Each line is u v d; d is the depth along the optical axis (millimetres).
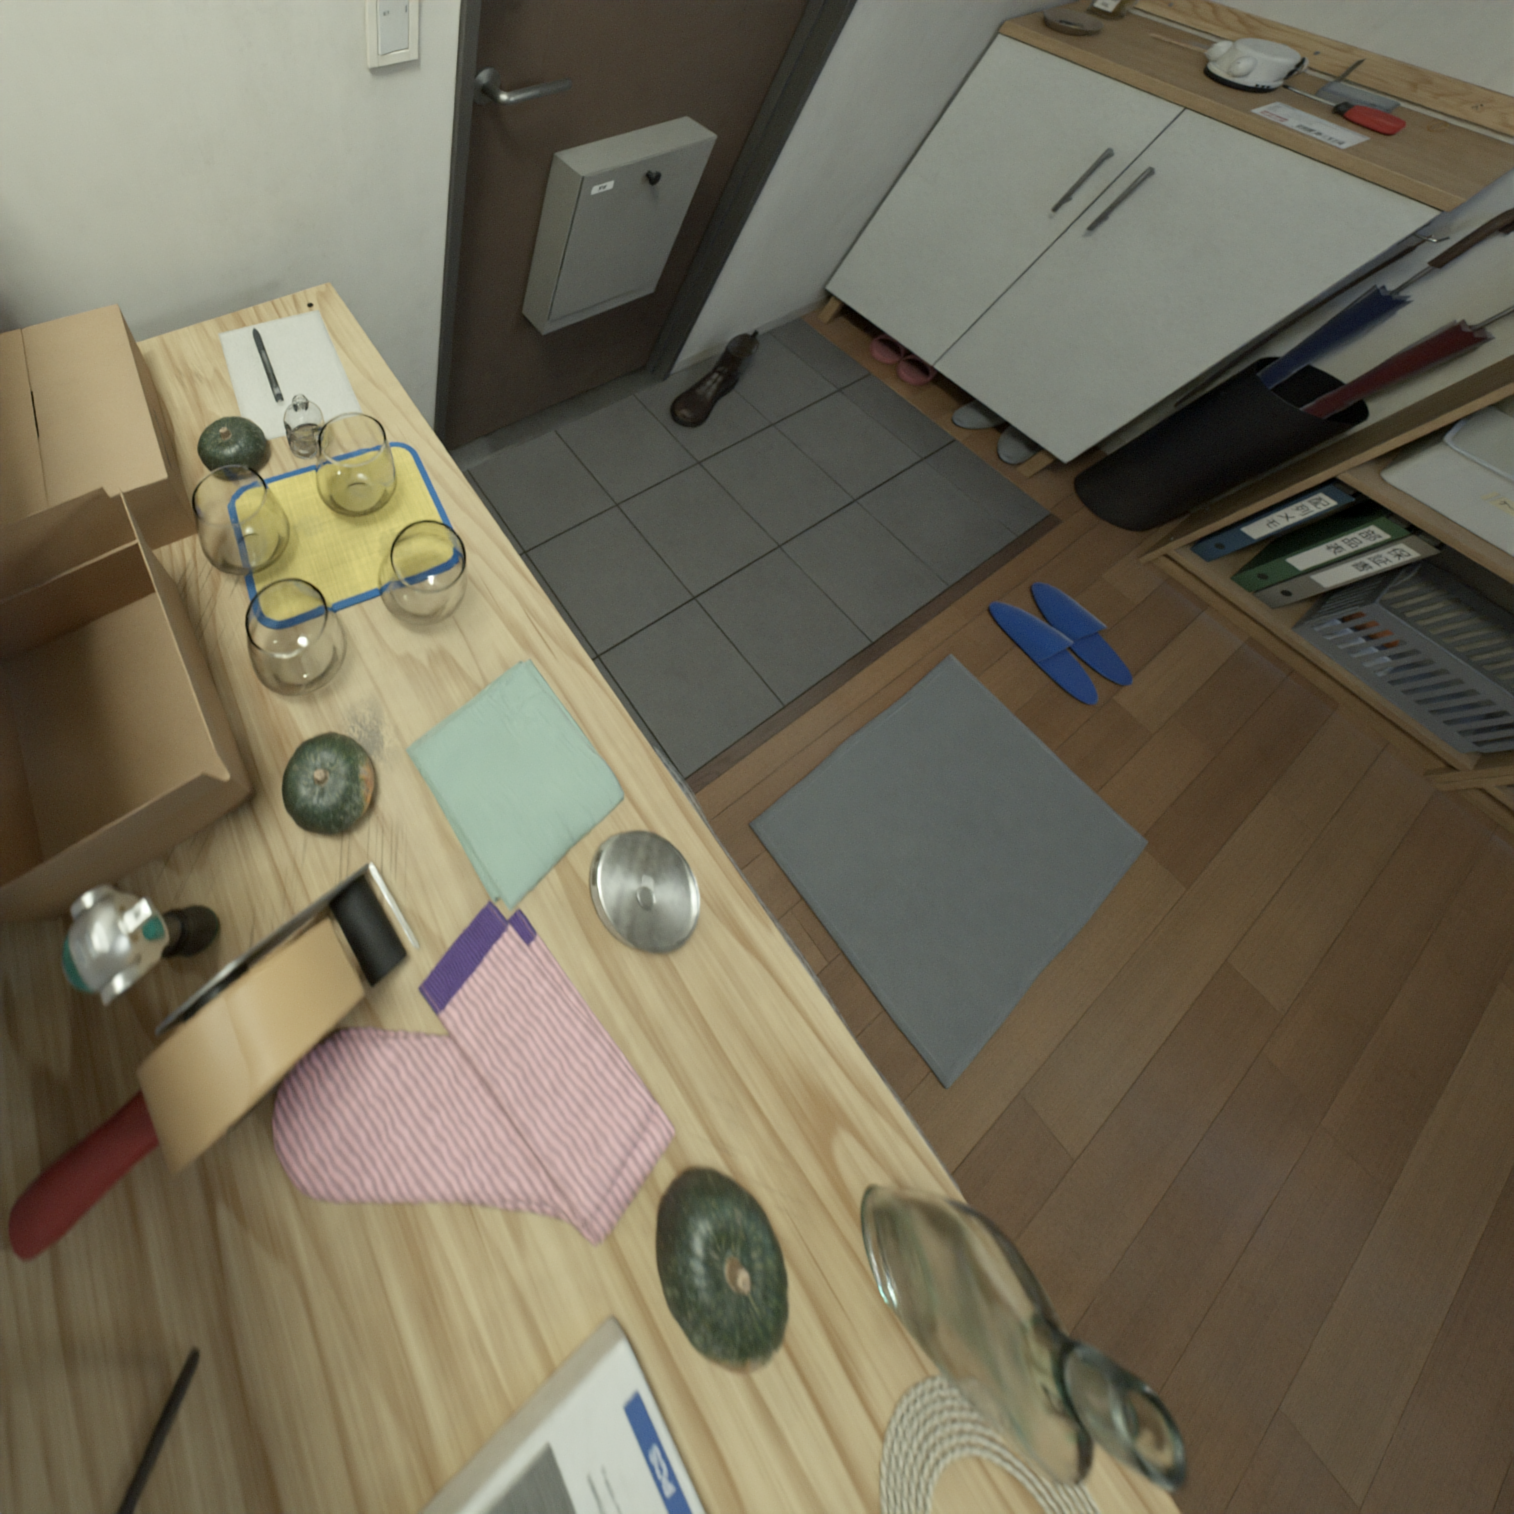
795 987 461
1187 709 1428
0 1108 410
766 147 1386
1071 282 1524
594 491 1722
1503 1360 895
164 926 380
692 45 1133
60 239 774
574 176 1129
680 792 535
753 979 463
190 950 428
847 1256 386
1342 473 1302
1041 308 1594
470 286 1311
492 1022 434
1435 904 1221
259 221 891
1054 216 1506
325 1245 381
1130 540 1691
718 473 1773
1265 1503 819
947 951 1145
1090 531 1703
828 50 1213
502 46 949
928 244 1764
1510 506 1166
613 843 484
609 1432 327
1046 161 1482
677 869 480
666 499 1715
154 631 597
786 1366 361
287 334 846
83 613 584
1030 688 1443
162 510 609
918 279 1820
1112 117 1361
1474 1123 1040
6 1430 339
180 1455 336
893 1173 407
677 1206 373
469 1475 328
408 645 601
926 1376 360
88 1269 372
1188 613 1570
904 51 1358
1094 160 1411
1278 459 1429
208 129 766
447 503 698
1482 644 1402
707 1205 367
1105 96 1359
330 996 353
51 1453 335
